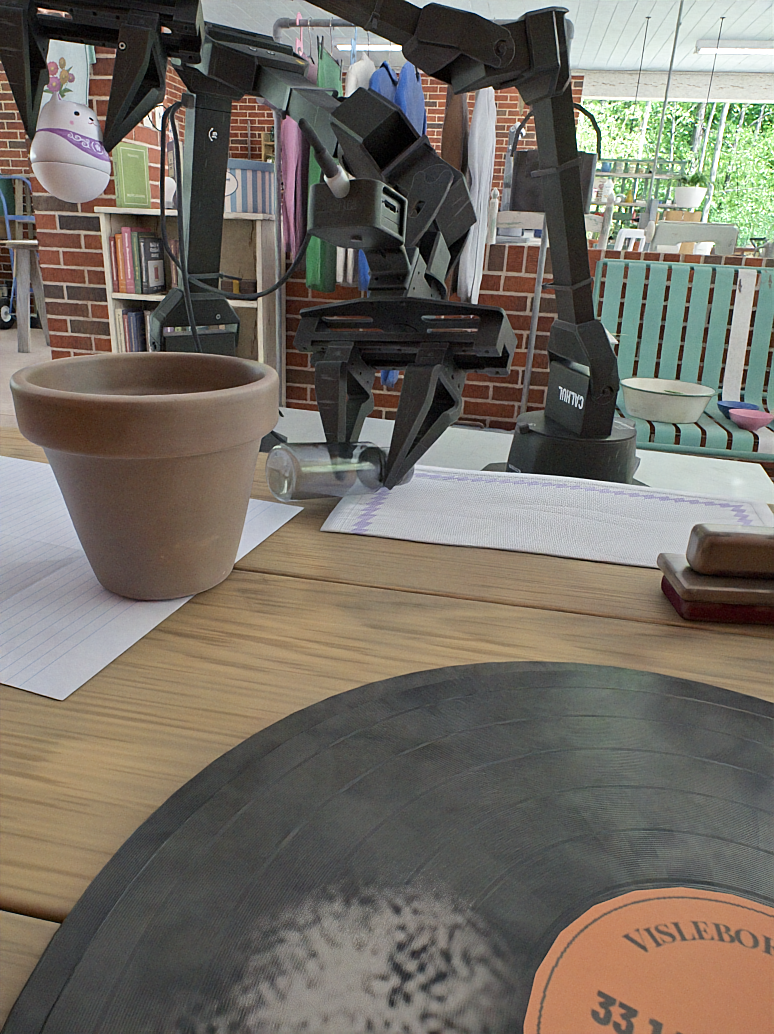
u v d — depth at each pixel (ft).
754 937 0.569
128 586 1.037
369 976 0.526
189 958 0.532
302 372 9.712
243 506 1.075
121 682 0.876
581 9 17.683
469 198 1.636
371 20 1.821
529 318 8.911
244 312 9.499
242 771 0.722
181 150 8.433
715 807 0.701
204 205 2.467
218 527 1.031
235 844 0.633
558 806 0.693
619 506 1.519
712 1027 0.501
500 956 0.545
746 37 19.297
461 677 0.898
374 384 9.585
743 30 18.691
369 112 1.644
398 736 0.779
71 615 1.013
